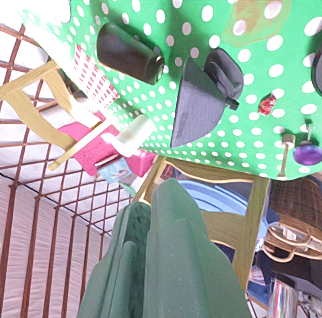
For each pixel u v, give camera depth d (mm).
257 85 252
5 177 1945
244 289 307
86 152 1782
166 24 261
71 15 361
